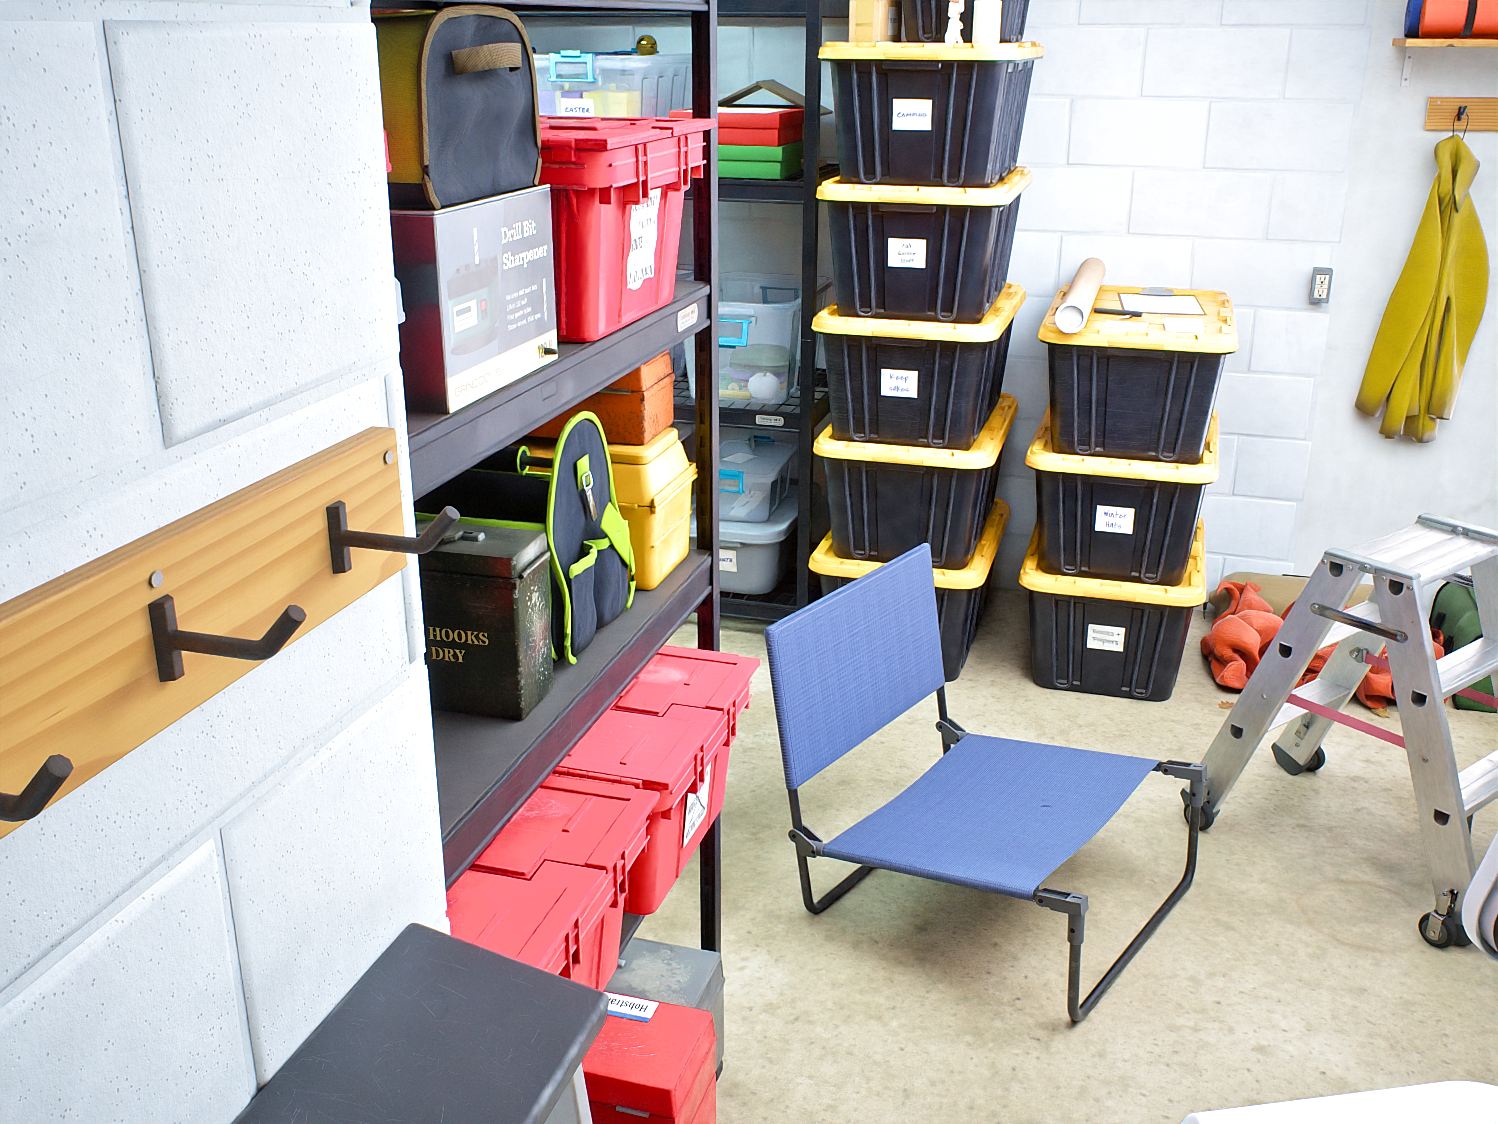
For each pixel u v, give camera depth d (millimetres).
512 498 2050
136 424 667
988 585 4730
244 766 776
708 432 2232
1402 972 2951
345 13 799
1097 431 3908
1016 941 3046
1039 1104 2584
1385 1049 2728
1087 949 3020
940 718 3539
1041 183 4468
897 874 3285
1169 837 3440
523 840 1757
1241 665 4167
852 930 3080
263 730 790
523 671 1709
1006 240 4154
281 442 779
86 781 638
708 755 2074
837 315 4018
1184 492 3874
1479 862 3342
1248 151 4269
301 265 778
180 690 694
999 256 4035
